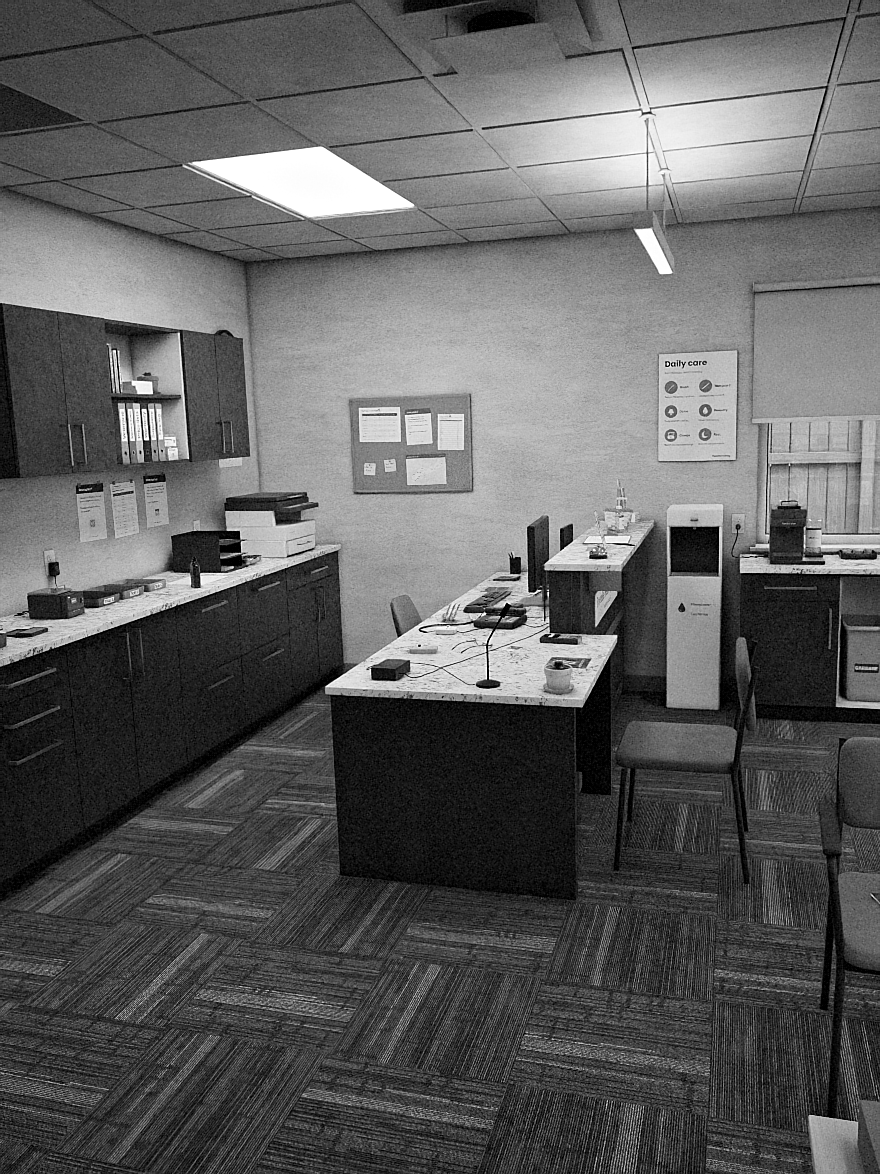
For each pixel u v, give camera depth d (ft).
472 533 20.570
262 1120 8.020
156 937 10.974
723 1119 7.853
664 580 19.602
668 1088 8.236
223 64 9.536
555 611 14.395
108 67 9.511
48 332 13.452
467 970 10.105
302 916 11.333
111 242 16.508
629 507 19.552
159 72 9.690
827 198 16.570
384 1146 7.685
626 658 20.093
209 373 17.557
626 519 17.767
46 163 12.796
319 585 20.486
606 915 11.121
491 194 15.422
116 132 11.662
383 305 20.276
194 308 19.053
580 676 12.011
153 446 16.188
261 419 21.493
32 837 12.204
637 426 19.239
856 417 17.986
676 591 18.405
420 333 20.155
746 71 10.240
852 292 17.669
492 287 19.578
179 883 12.263
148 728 14.585
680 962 10.118
